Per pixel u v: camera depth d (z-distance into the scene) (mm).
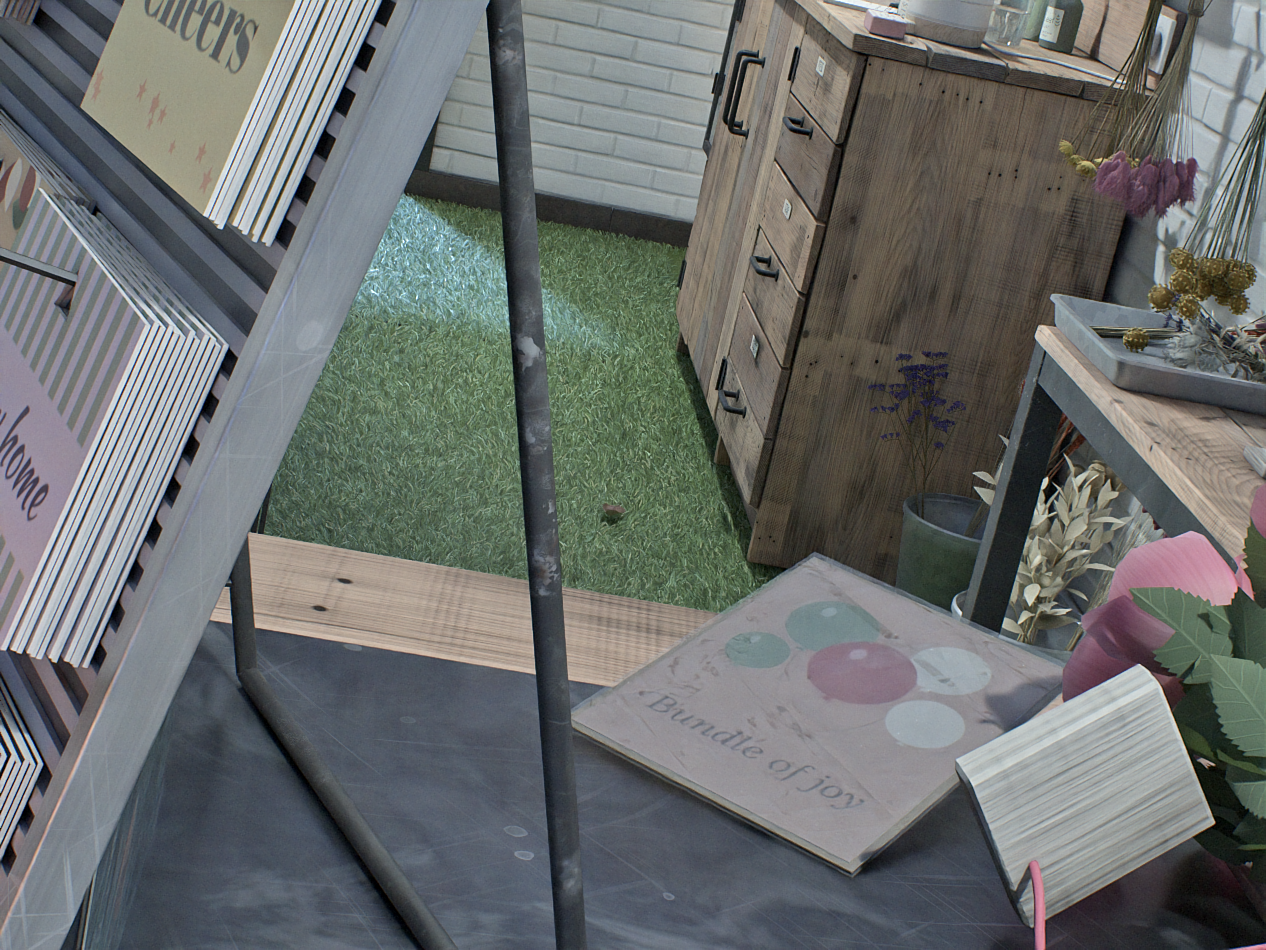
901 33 3574
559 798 542
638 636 934
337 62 369
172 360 375
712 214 4721
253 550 934
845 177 3623
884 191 3635
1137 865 751
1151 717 722
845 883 764
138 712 381
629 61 5963
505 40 481
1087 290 3711
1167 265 3497
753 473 3787
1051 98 3607
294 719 777
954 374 3739
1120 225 3680
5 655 421
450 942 659
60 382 395
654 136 6029
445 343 4714
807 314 3691
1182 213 3483
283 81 367
